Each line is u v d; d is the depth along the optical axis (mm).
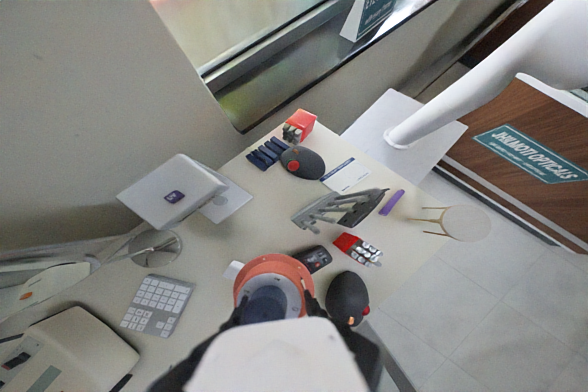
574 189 689
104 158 195
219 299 272
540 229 966
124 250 280
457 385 918
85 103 144
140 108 176
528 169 730
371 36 353
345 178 305
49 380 200
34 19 98
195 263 280
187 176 170
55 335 215
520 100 562
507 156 737
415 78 1228
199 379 65
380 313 969
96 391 199
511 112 603
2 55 101
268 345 81
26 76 113
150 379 251
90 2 105
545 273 1029
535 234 1052
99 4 108
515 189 848
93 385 200
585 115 505
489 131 697
